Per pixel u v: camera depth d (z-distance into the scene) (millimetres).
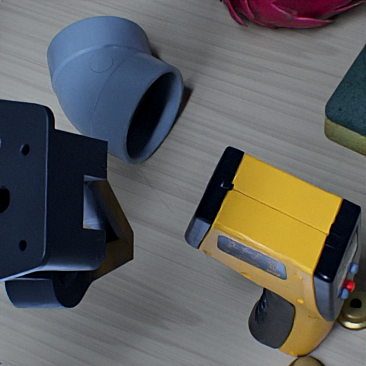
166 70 616
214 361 583
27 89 698
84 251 255
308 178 637
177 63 694
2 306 616
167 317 600
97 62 617
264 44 694
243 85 679
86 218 339
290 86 674
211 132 663
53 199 246
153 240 627
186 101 677
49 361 595
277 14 650
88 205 329
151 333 596
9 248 249
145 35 655
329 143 648
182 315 600
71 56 625
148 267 618
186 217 633
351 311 576
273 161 646
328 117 625
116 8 725
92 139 261
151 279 614
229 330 591
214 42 700
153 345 592
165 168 653
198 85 683
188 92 681
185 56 697
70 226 251
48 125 246
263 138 656
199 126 666
